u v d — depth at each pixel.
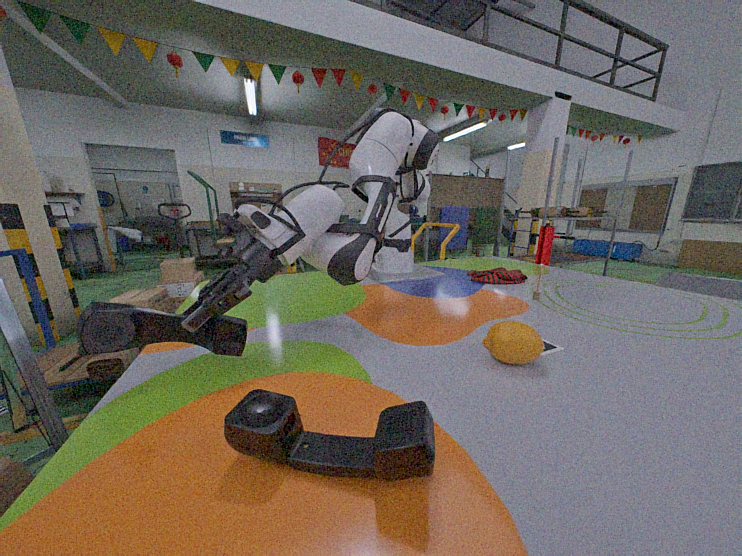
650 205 5.797
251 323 0.603
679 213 5.409
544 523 0.216
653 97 4.832
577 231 7.206
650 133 5.446
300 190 5.866
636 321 0.619
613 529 0.212
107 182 7.395
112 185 7.450
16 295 2.033
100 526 0.213
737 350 0.489
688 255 5.273
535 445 0.288
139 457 0.273
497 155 9.395
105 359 1.423
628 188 6.117
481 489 0.242
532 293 0.834
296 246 0.467
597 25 6.386
